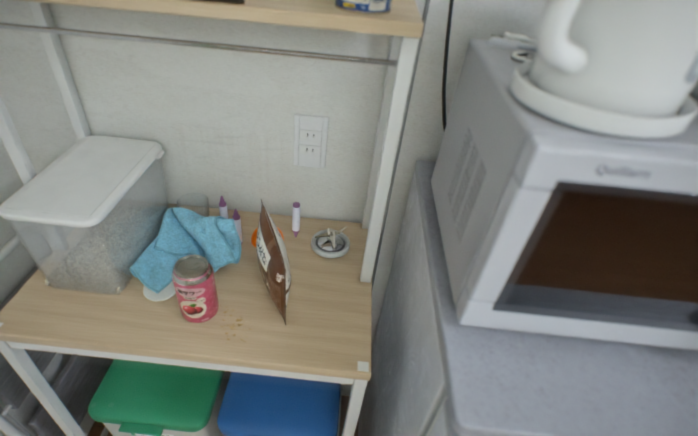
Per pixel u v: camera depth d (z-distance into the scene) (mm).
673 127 350
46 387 845
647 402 459
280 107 841
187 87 828
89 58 805
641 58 326
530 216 381
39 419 1049
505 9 697
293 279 844
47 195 692
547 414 440
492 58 512
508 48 411
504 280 436
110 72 820
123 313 749
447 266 563
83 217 657
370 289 838
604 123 349
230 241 862
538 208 374
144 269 803
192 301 694
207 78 813
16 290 982
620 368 491
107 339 706
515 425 428
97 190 713
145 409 986
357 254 915
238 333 734
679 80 335
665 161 336
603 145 345
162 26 756
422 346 615
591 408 449
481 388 457
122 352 706
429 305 599
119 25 761
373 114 835
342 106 829
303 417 998
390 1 537
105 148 821
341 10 537
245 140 896
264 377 1070
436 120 833
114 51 792
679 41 315
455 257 531
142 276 794
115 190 718
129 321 737
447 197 603
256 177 956
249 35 755
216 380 1062
